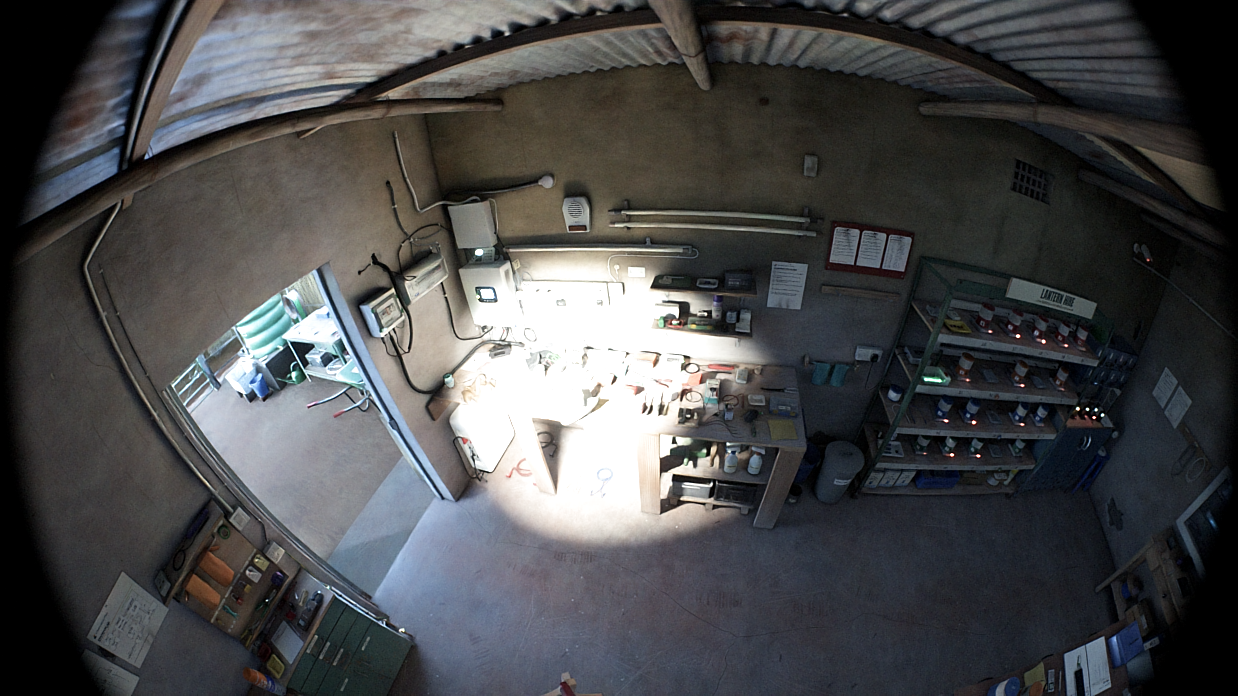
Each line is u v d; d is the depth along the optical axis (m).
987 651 1.185
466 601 2.062
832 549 2.161
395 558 2.290
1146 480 0.841
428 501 2.732
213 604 0.707
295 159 1.192
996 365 1.803
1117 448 1.346
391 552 2.329
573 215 2.120
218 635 0.703
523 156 2.003
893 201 1.612
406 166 1.912
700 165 1.817
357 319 1.760
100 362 0.395
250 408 3.829
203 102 0.370
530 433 2.359
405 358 2.155
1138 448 1.036
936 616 1.558
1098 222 1.006
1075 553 1.321
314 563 1.419
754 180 1.788
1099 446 1.423
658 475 2.282
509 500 2.740
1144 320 1.004
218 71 0.313
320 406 3.802
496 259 2.448
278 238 1.213
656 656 1.762
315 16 0.365
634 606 2.033
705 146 1.751
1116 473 1.291
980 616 1.413
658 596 2.076
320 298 4.196
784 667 1.595
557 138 1.899
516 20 0.770
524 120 1.868
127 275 0.495
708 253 2.101
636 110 1.718
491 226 2.298
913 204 1.579
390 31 0.585
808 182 1.711
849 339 2.162
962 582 1.672
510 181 2.117
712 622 1.899
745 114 1.598
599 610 2.023
